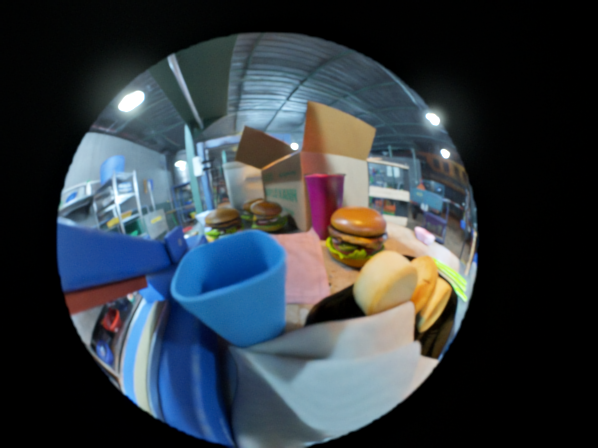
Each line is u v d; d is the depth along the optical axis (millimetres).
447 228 1405
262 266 113
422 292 51
